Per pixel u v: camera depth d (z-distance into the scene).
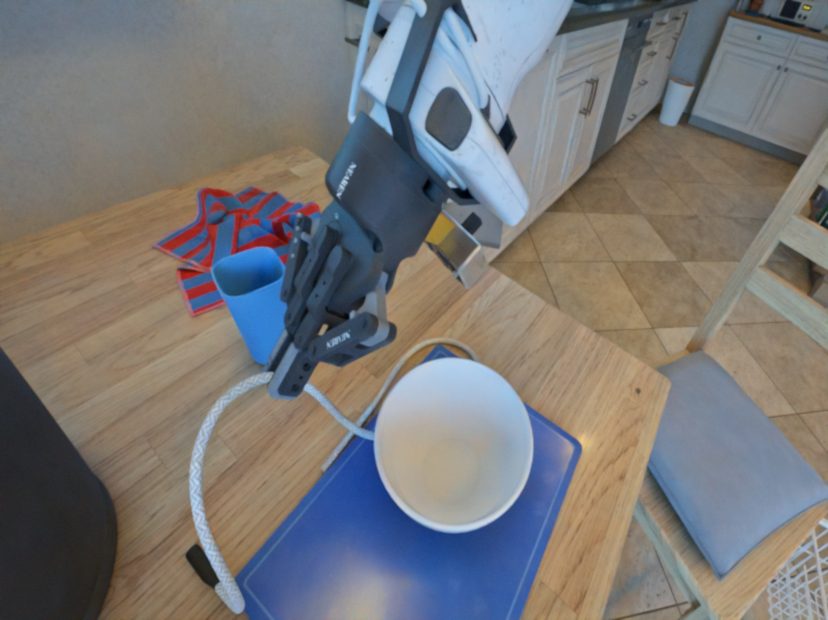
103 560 0.290
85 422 0.368
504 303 0.566
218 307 0.485
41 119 0.848
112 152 0.969
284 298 0.273
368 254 0.236
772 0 3.552
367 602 0.300
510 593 0.318
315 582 0.304
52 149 0.879
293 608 0.292
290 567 0.309
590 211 2.464
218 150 1.175
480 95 0.212
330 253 0.257
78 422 0.367
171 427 0.376
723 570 0.615
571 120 1.980
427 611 0.302
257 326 0.394
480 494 0.355
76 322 0.441
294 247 0.280
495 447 0.380
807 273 2.326
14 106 0.809
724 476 0.677
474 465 0.380
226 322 0.471
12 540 0.212
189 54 1.025
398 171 0.220
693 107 4.265
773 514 0.666
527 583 0.325
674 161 3.265
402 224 0.233
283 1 1.169
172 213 0.597
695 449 0.710
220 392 0.408
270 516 0.337
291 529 0.327
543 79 1.523
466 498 0.358
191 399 0.398
